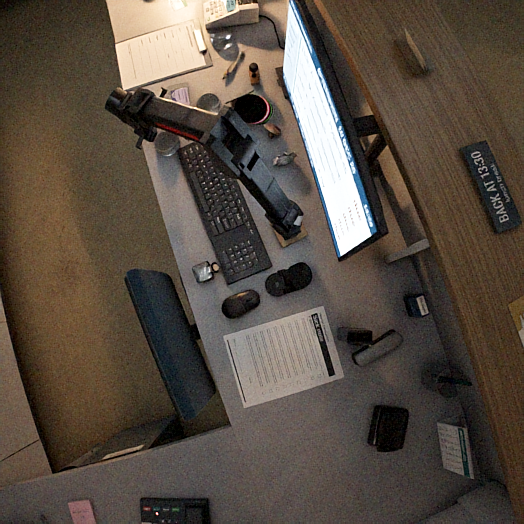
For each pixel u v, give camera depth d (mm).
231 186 1001
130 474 920
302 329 974
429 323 975
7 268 1745
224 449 931
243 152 653
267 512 906
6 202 1795
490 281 630
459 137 670
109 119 1854
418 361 961
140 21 1114
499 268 634
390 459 924
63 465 1608
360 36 701
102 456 1242
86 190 1799
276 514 905
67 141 1839
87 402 1654
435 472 917
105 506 905
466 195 653
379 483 915
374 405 946
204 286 991
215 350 968
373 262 999
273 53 1091
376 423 924
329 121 648
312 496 912
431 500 905
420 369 958
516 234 643
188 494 913
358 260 999
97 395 1659
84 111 1863
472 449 924
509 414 596
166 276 1029
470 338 618
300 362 962
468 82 688
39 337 1696
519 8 1978
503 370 608
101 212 1782
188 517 856
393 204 1085
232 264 979
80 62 1911
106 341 1695
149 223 1773
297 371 959
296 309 982
